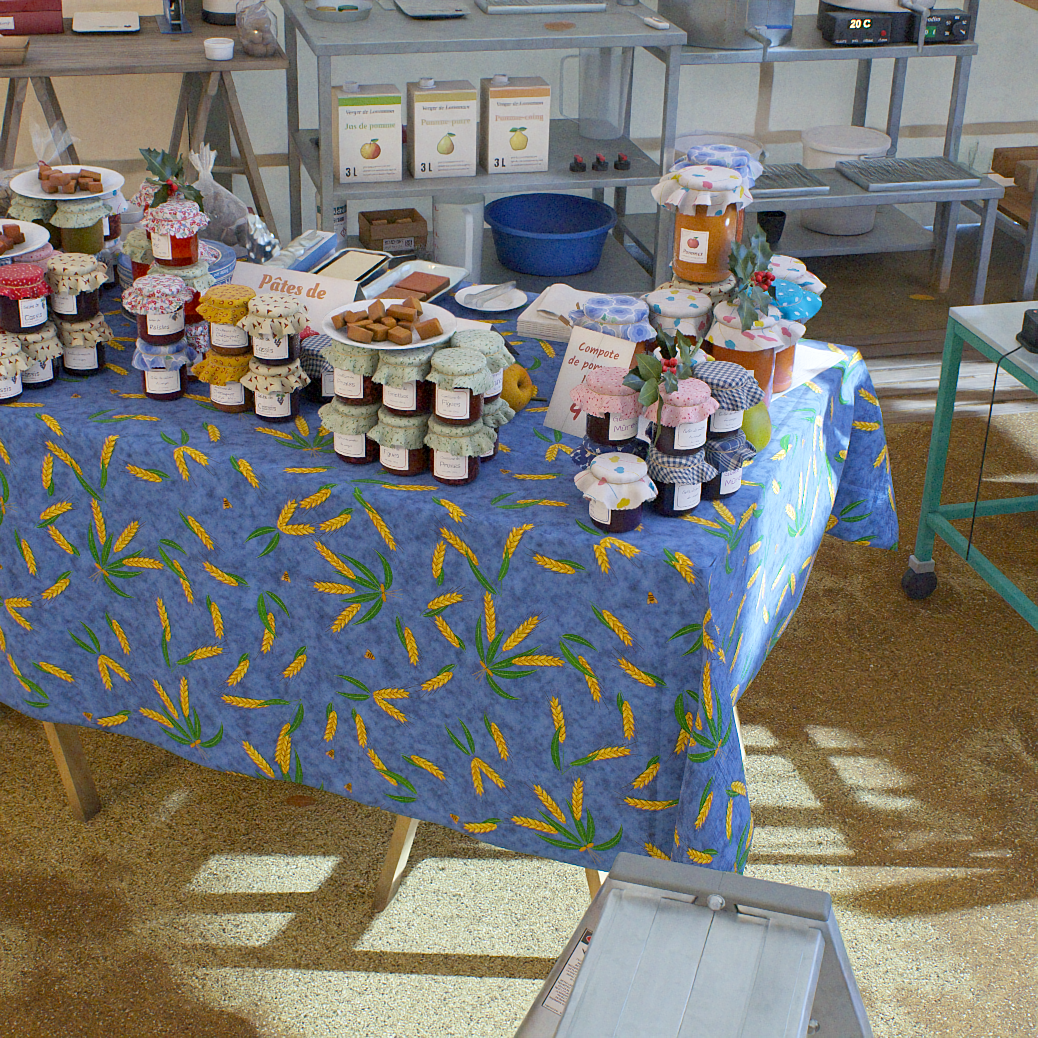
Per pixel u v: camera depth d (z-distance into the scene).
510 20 4.729
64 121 4.905
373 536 2.410
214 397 2.589
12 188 2.892
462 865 2.913
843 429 2.867
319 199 5.102
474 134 4.740
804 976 1.584
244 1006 2.612
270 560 2.502
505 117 4.753
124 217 3.138
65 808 3.018
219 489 2.476
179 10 4.755
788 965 1.596
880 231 5.439
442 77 5.318
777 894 1.653
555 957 2.724
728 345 2.560
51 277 2.627
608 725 2.384
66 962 2.684
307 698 2.584
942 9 5.104
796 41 5.061
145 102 5.129
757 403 2.333
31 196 2.863
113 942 2.726
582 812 2.463
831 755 3.219
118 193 2.965
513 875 2.894
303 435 2.539
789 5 4.978
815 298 2.677
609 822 2.453
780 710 3.344
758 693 3.394
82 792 2.977
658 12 5.061
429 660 2.464
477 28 4.633
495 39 4.540
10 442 2.588
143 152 2.581
